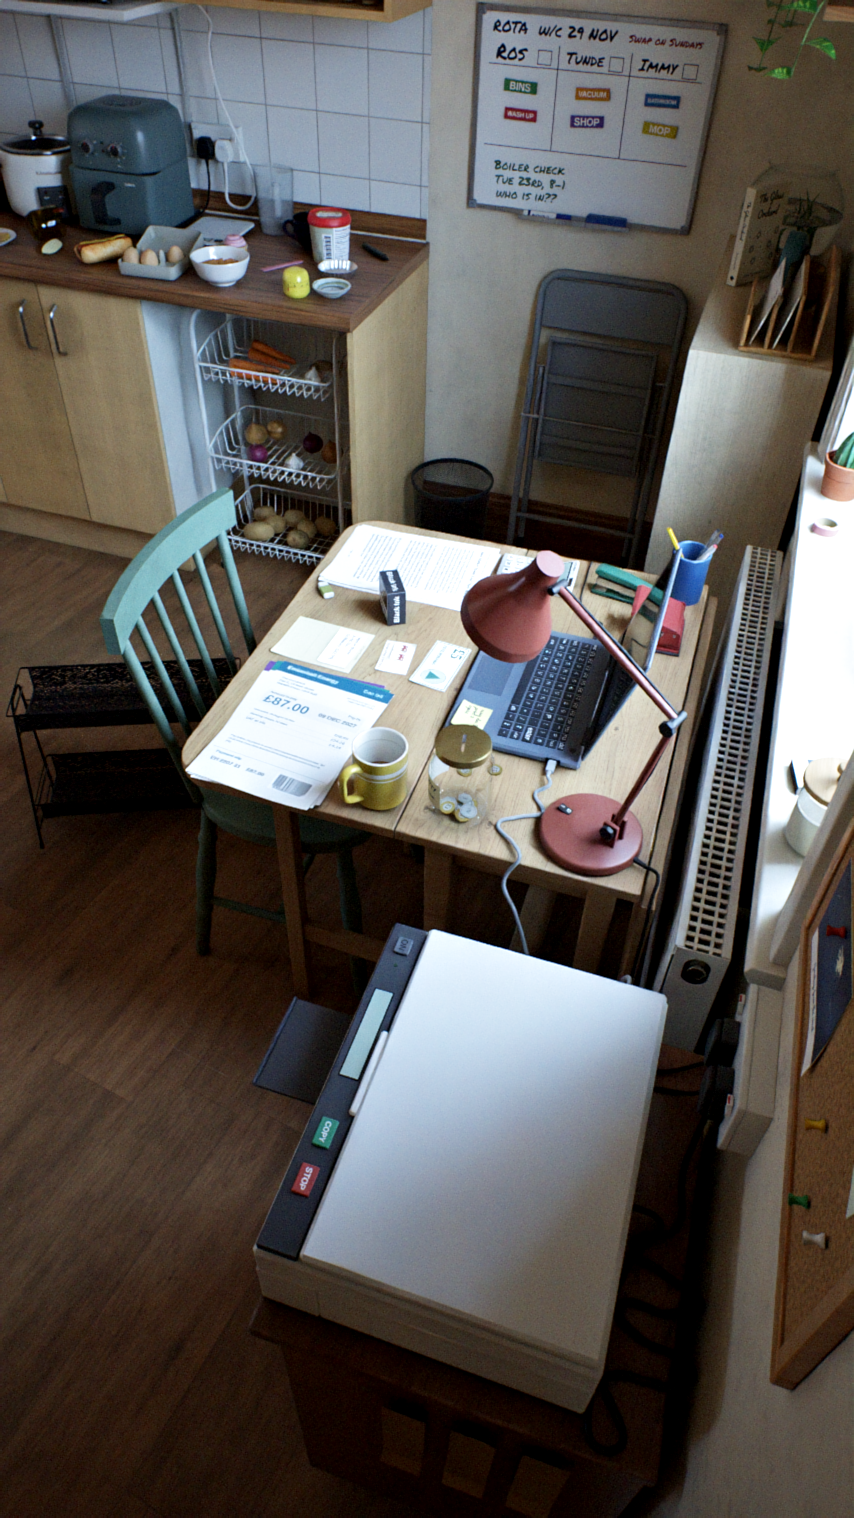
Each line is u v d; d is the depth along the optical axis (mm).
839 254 2462
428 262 2864
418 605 1847
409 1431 1073
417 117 2628
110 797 2395
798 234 2164
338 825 1835
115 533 3190
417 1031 1085
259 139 2786
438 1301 892
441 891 1593
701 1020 1347
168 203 2733
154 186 2655
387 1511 1466
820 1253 638
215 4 2337
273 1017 2050
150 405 2769
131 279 2537
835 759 1126
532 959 1157
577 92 2472
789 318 2111
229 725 1589
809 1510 577
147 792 2411
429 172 2713
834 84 2320
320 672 1692
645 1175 1132
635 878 1393
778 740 1296
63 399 2847
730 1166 1088
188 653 2901
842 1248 597
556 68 2458
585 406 2932
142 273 2540
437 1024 1092
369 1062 1062
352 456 2677
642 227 2629
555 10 2380
